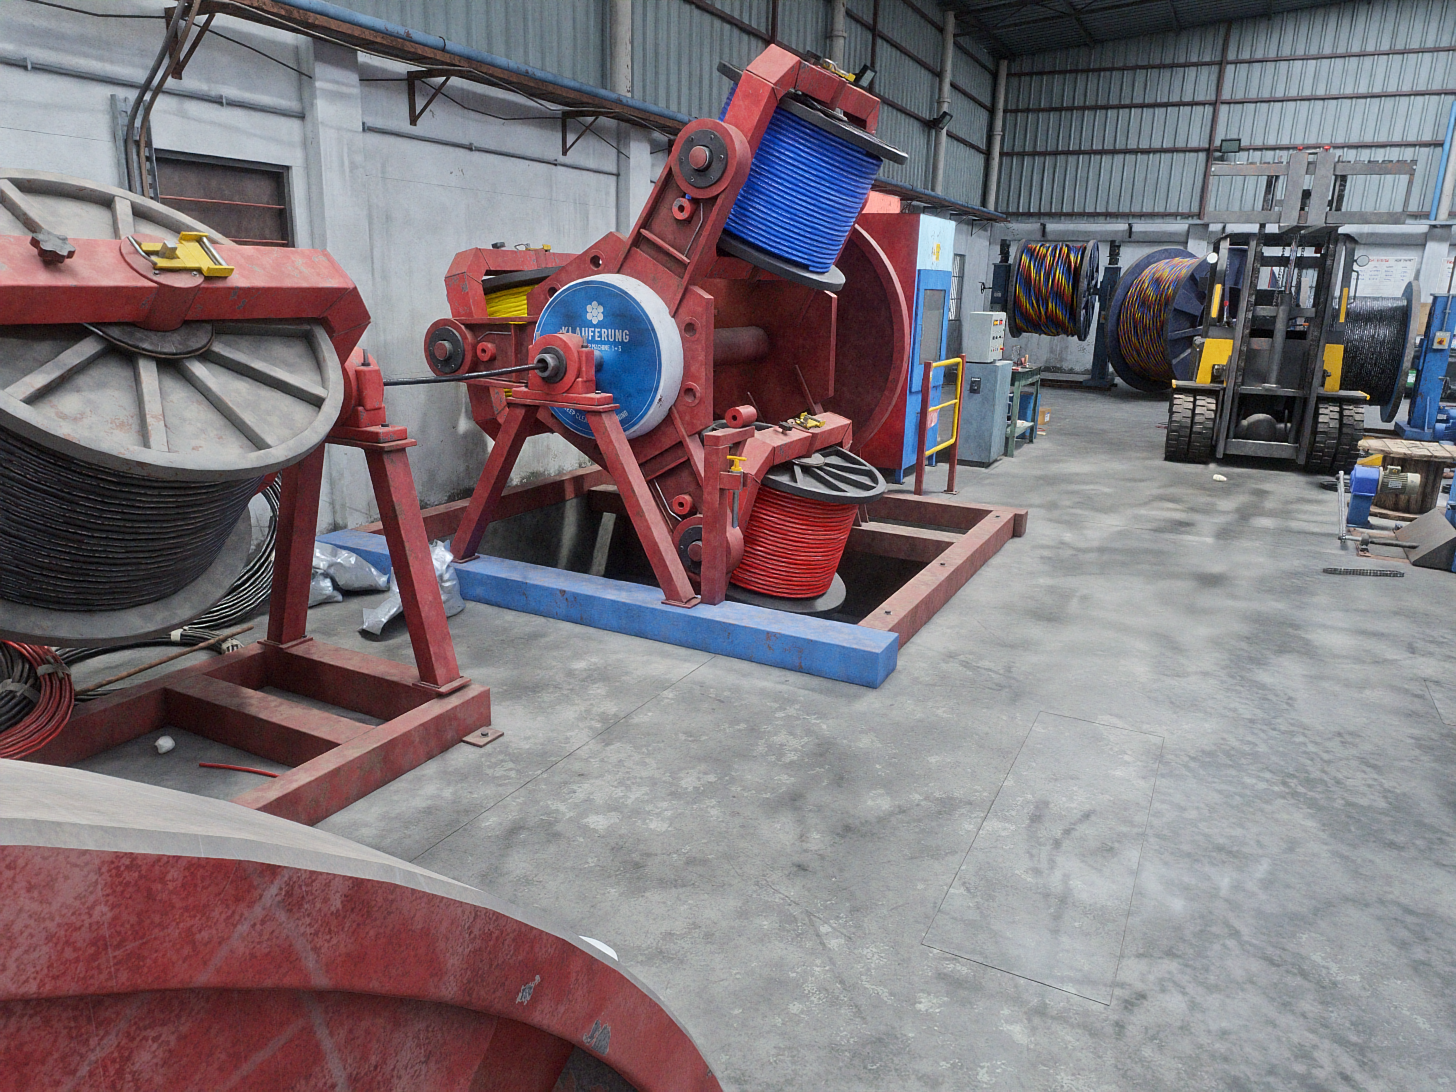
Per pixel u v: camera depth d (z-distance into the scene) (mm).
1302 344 8875
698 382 4705
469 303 5408
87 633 2634
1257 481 8684
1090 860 2861
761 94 4410
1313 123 16521
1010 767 3398
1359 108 16197
